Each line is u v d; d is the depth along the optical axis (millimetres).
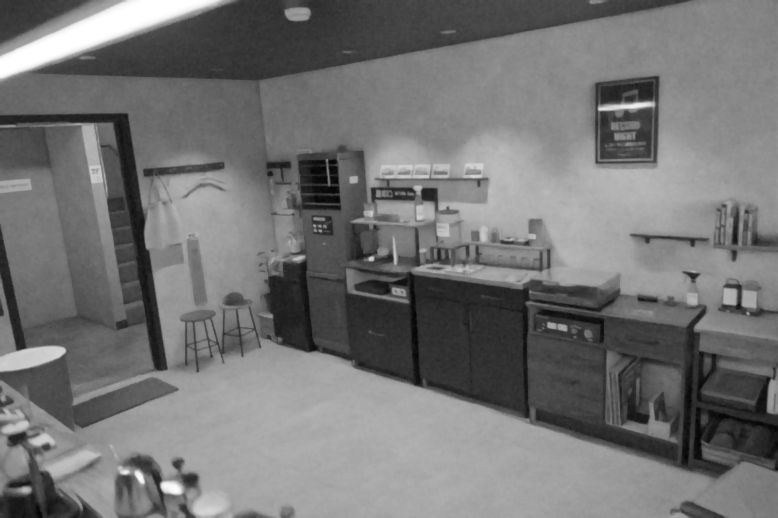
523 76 3649
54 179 6406
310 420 3864
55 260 6523
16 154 6142
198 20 2663
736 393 2908
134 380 4739
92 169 5783
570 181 3586
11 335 4020
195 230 5010
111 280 6027
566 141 3551
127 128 4487
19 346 4058
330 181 4747
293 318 5102
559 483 3010
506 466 3192
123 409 4187
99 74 4243
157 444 3682
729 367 3204
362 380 4444
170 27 2775
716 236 2965
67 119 4165
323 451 3470
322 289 4874
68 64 3687
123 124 4467
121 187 7633
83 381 4789
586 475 3062
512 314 3593
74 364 5193
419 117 4241
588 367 3285
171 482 1230
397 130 4400
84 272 6382
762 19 2792
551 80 3535
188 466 3404
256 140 5400
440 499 2943
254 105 5349
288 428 3776
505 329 3650
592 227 3554
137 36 2938
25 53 724
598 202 3498
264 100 5356
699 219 3152
